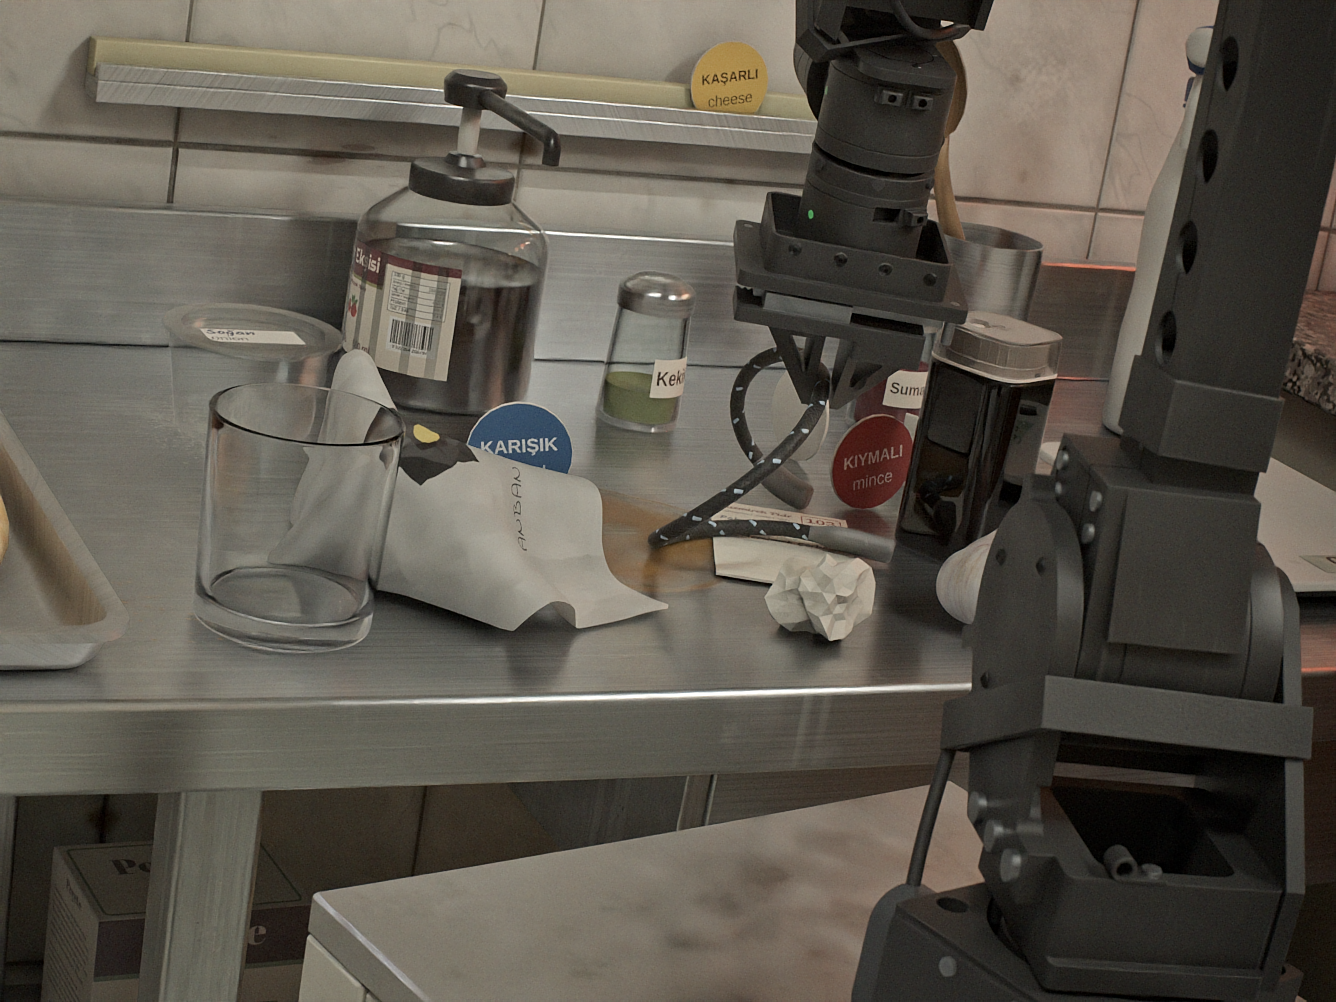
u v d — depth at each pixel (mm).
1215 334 672
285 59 1360
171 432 1233
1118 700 679
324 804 1544
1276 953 677
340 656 985
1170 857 729
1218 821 714
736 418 1243
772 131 1467
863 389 1132
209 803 958
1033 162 1575
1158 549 680
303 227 1385
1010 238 1518
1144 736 678
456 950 789
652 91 1445
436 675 980
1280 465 1407
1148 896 668
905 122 1066
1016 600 715
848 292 1094
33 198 1334
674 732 1003
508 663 1002
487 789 1583
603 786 1127
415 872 1586
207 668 954
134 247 1354
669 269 1475
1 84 1326
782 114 1480
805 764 1032
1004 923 714
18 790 908
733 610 1099
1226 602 683
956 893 728
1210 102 672
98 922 1329
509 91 1413
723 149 1493
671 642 1050
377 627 1020
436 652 1003
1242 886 672
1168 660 686
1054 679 678
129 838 1504
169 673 944
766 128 1464
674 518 1213
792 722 1023
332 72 1372
